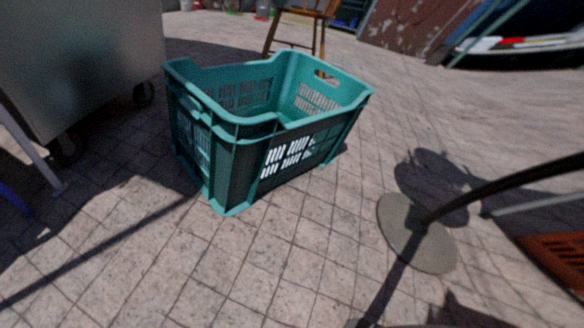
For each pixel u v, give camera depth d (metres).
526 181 0.362
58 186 0.589
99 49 0.522
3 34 0.330
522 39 2.123
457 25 2.469
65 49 0.435
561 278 0.517
